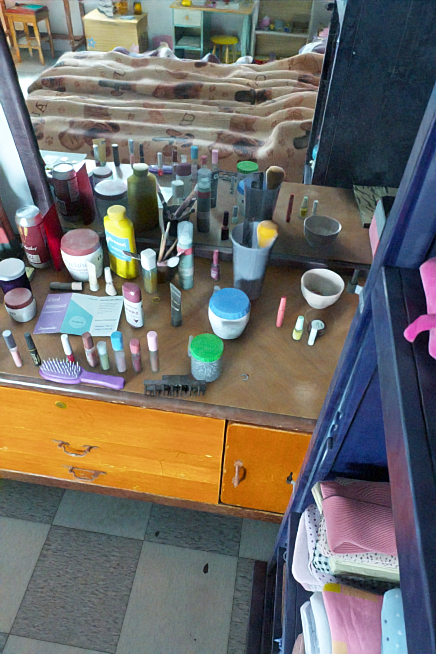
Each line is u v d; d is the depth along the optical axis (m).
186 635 1.321
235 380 1.019
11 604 1.357
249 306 1.058
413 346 0.454
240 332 1.086
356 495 0.830
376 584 0.852
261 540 1.503
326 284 1.201
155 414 1.054
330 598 0.786
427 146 0.435
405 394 0.414
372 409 0.762
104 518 1.532
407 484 0.365
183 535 1.505
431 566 0.318
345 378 0.691
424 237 0.504
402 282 0.517
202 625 1.339
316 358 1.069
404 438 0.386
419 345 0.455
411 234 0.504
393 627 0.729
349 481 0.870
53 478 1.374
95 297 1.174
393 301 0.495
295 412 0.969
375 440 0.825
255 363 1.053
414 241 0.509
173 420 1.061
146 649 1.296
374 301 0.546
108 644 1.301
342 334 1.122
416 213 0.485
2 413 1.151
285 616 0.909
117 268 1.220
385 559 0.776
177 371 1.029
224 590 1.402
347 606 0.776
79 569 1.427
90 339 0.969
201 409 0.973
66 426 1.146
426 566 0.318
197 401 0.979
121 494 1.383
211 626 1.338
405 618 0.334
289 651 0.869
